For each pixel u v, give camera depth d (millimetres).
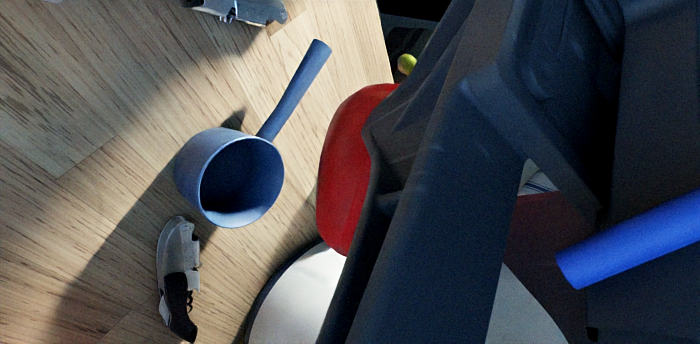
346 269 53
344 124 147
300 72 271
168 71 232
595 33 83
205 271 316
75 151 210
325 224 149
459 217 51
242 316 375
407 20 1243
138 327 285
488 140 58
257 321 372
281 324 358
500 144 60
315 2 299
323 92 344
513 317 595
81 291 242
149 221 260
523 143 60
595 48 81
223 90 266
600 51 83
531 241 145
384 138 114
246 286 363
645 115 55
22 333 224
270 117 269
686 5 61
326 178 149
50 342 239
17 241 204
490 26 57
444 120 53
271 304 369
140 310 281
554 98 65
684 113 51
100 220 234
